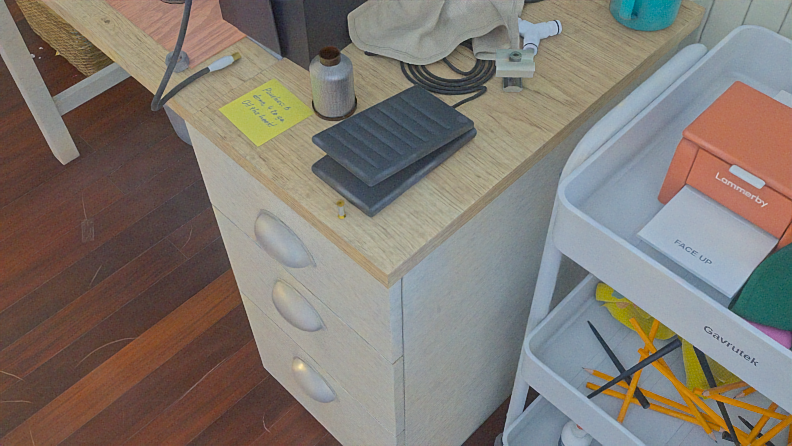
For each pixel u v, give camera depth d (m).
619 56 0.913
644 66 0.921
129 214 1.747
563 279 1.235
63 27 1.854
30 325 1.576
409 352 0.918
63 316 1.588
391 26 0.950
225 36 0.943
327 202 0.786
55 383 1.497
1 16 1.526
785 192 0.692
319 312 0.992
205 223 1.728
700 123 0.741
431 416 1.132
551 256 0.885
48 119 1.737
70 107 1.774
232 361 1.519
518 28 0.925
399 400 0.995
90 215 1.747
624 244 0.699
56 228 1.726
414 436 1.127
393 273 0.739
